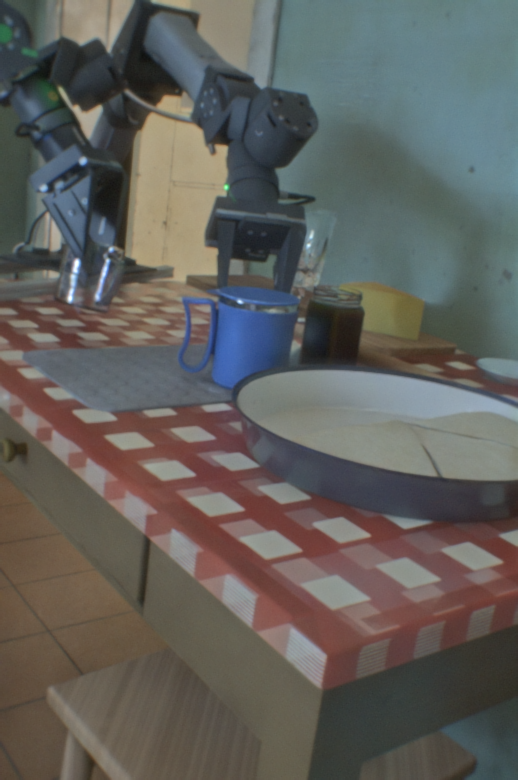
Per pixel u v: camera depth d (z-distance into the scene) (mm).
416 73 1351
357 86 1457
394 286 1425
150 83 1199
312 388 905
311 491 687
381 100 1415
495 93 1235
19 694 1584
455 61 1288
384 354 1110
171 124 2560
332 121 1514
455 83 1291
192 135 2614
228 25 2840
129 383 905
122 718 875
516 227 1224
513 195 1224
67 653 1722
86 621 1838
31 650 1716
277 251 1003
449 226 1322
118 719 873
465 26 1268
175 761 826
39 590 1932
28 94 977
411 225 1384
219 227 929
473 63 1262
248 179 972
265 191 968
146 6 1121
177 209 2672
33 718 1527
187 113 2582
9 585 1935
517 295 1232
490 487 653
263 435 705
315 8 1526
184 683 943
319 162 1549
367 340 1213
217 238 963
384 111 1412
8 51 947
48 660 1692
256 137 949
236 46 2881
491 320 1272
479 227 1276
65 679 1642
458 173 1300
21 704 1558
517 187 1218
